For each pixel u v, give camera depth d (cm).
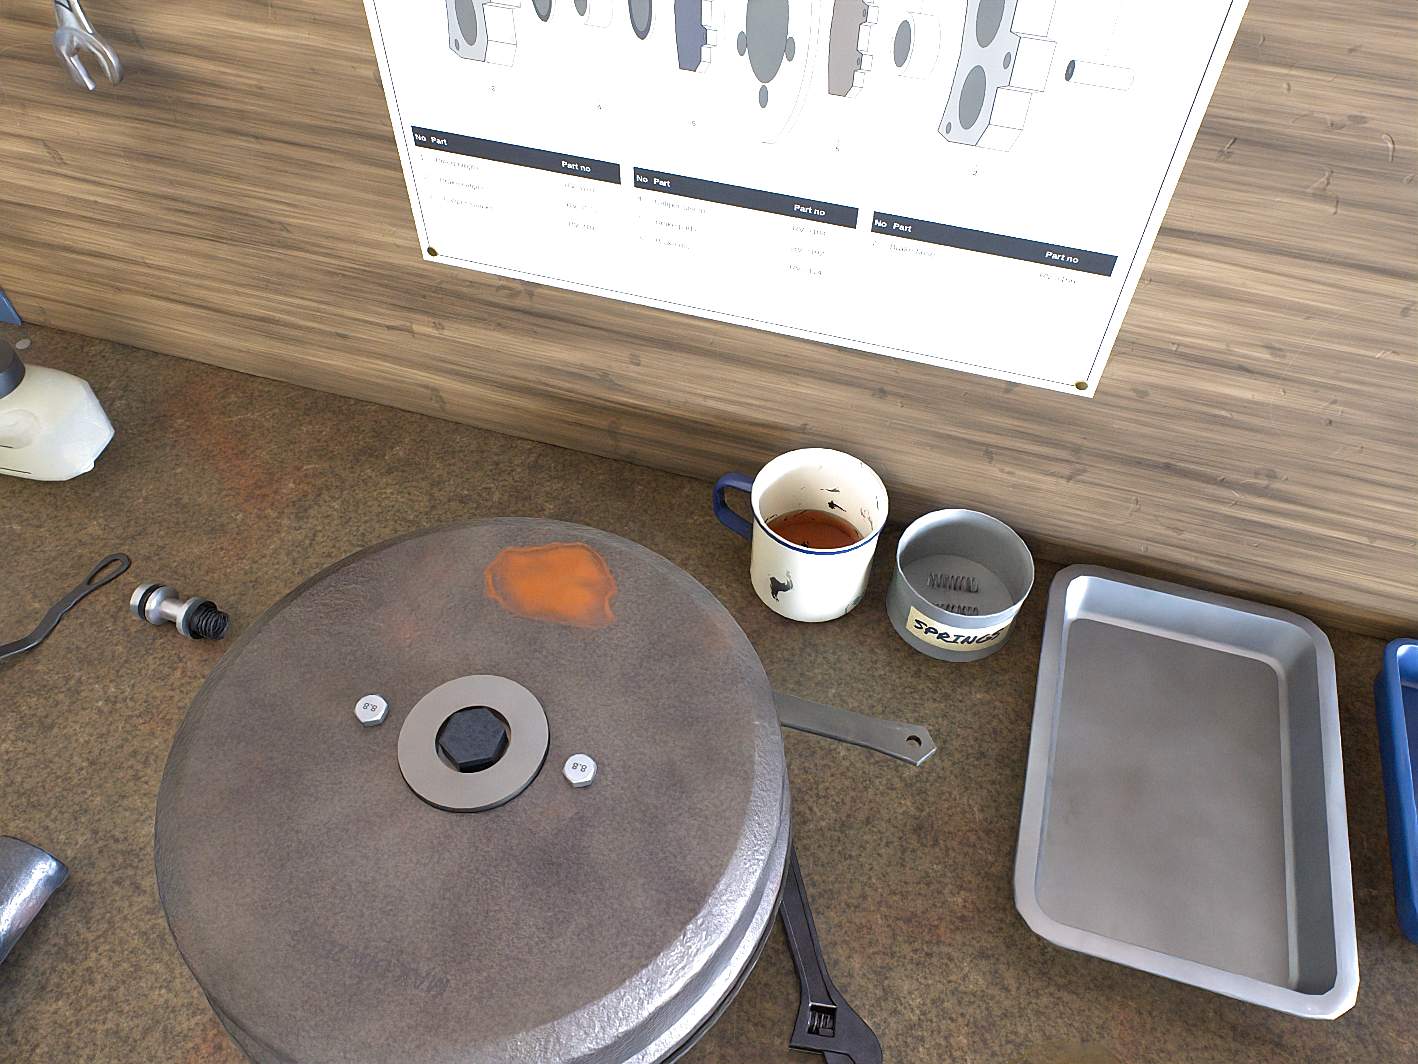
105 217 74.9
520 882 42.2
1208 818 61.5
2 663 67.1
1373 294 52.4
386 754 45.6
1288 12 44.4
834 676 67.5
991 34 48.4
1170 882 59.1
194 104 65.0
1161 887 58.9
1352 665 68.6
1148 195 51.9
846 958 56.6
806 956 55.9
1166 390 60.1
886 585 72.0
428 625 49.7
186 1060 53.0
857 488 69.4
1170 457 63.6
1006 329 60.1
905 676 67.6
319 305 75.3
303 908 41.4
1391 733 62.1
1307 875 58.2
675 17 52.1
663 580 51.6
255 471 77.5
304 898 41.7
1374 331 53.9
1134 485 66.0
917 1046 53.9
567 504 76.0
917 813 61.8
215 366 84.4
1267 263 52.8
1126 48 47.2
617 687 47.8
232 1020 39.7
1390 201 48.9
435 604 50.5
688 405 72.1
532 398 76.1
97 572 71.6
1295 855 59.8
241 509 75.3
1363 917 58.4
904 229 57.2
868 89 52.0
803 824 61.3
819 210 57.8
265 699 47.1
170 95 65.0
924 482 71.1
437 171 63.3
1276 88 46.7
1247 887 59.0
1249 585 69.5
